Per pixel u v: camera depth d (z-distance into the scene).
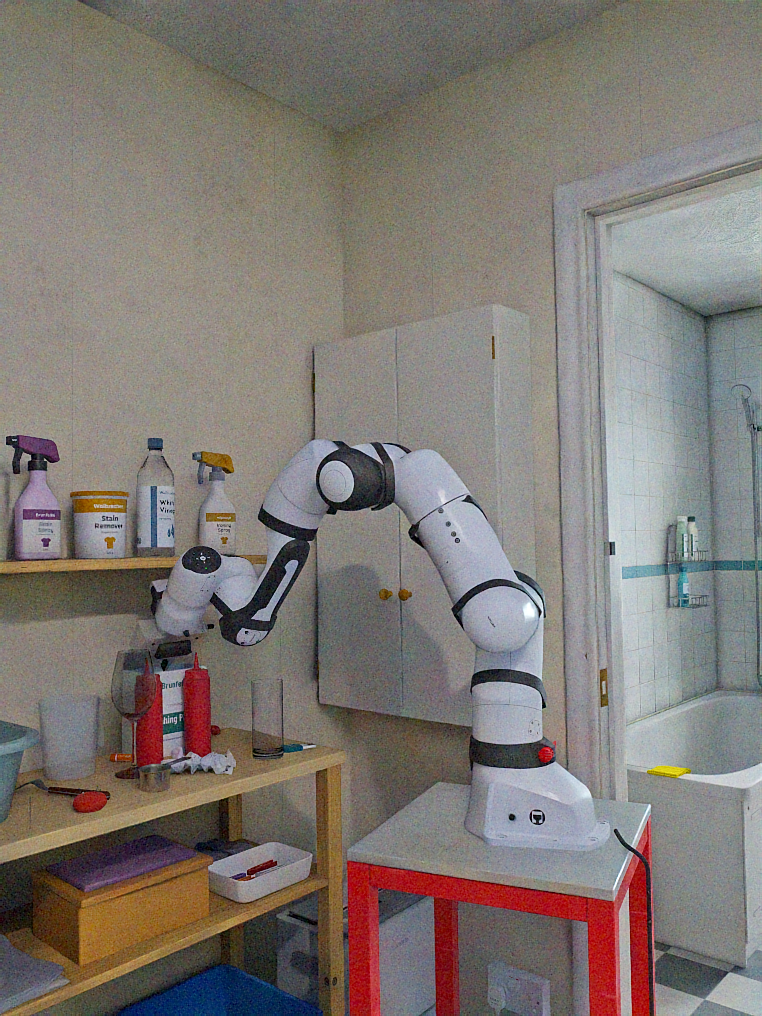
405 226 2.210
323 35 1.916
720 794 2.644
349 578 2.115
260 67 2.041
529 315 1.957
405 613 1.994
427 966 1.965
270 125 2.175
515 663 1.353
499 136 2.021
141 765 1.620
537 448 1.937
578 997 1.820
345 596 2.123
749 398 4.239
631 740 3.402
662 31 1.757
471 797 1.336
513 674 1.319
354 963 1.238
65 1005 1.670
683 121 1.724
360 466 1.357
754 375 4.224
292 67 2.043
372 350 2.078
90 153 1.786
